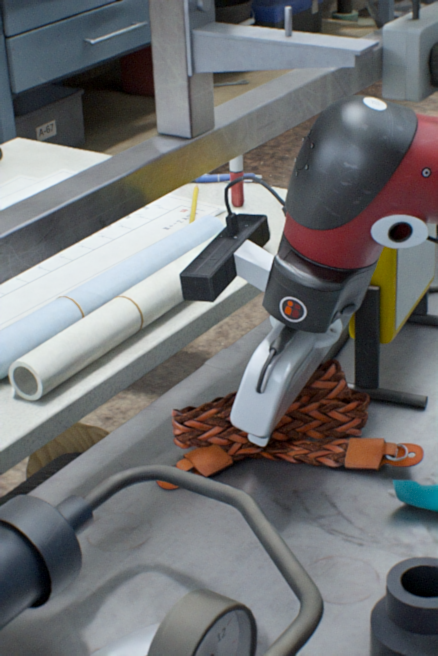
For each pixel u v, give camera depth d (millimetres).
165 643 571
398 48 1402
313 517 1060
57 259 1512
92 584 994
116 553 1028
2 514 891
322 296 1000
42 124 3865
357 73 1378
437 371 1273
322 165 966
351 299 1041
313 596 728
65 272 1477
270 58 1066
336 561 1006
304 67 1050
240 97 1256
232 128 1196
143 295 1327
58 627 949
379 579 983
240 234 1103
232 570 1002
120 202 1077
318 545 1026
